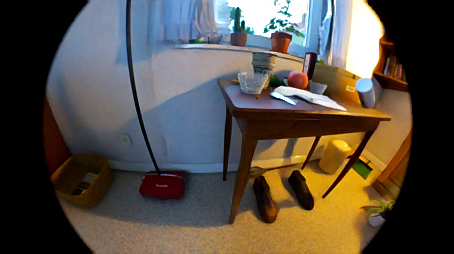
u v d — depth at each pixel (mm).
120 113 566
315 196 658
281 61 563
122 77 482
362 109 311
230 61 538
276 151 865
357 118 237
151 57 471
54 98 401
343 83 394
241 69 562
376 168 798
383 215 324
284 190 726
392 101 657
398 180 402
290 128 263
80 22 279
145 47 443
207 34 423
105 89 486
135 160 734
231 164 840
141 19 376
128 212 489
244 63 550
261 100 234
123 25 367
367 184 655
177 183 675
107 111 543
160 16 351
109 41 383
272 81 416
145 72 497
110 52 409
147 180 655
